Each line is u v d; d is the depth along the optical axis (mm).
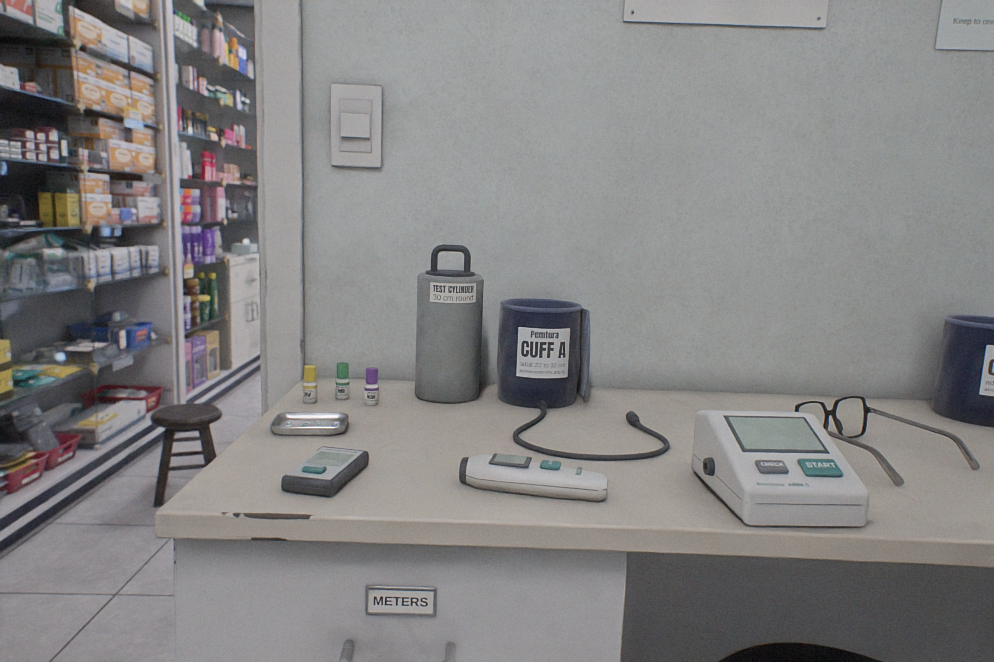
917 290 1135
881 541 645
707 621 1167
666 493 721
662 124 1091
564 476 693
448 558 668
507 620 678
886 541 645
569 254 1121
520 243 1118
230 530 638
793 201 1111
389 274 1124
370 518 639
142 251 3007
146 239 3092
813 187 1108
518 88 1081
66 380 2949
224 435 3198
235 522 637
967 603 1164
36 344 2747
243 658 682
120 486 2602
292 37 1056
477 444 847
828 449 700
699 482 755
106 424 2691
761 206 1112
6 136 2451
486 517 647
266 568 668
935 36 1075
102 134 2637
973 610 1166
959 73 1084
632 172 1102
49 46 2503
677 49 1074
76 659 1638
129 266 3016
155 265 3048
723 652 1175
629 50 1074
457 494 697
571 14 1065
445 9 1063
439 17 1064
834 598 1162
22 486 2254
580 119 1089
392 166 1097
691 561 1150
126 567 2041
